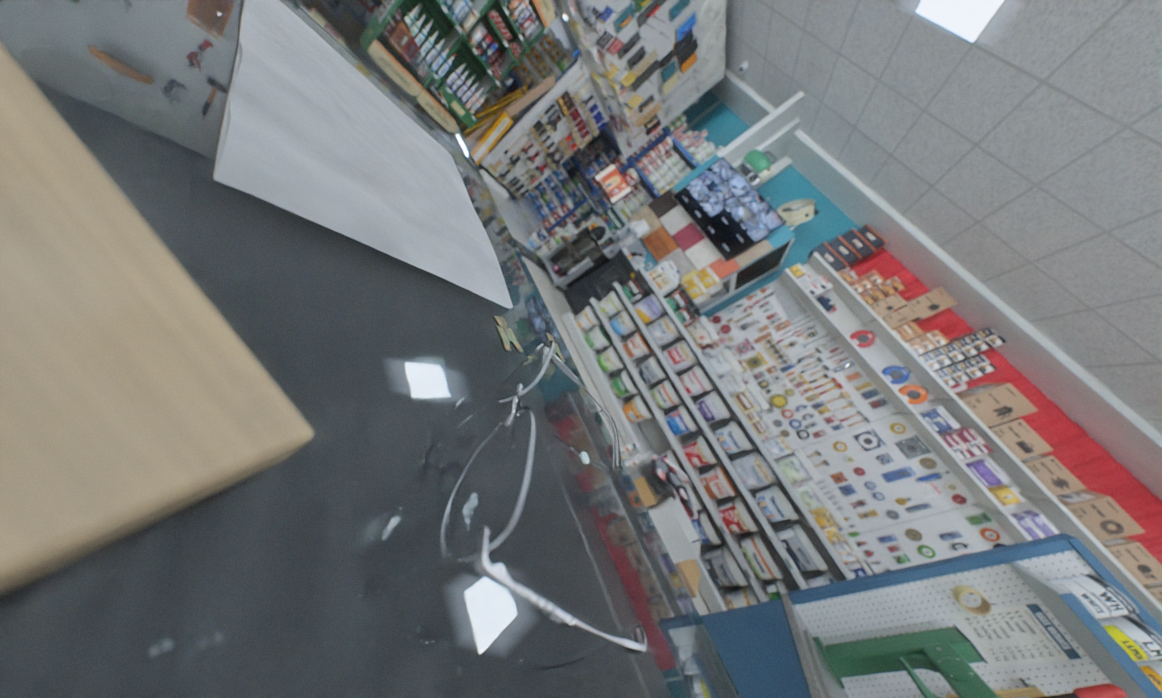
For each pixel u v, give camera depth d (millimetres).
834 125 3743
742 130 5214
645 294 3303
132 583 61
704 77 4498
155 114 115
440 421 145
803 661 1102
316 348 116
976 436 3254
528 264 3729
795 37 3504
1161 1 1557
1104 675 1028
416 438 130
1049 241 2546
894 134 3160
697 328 3020
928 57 2533
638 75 4047
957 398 3320
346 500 97
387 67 376
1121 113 1862
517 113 4168
